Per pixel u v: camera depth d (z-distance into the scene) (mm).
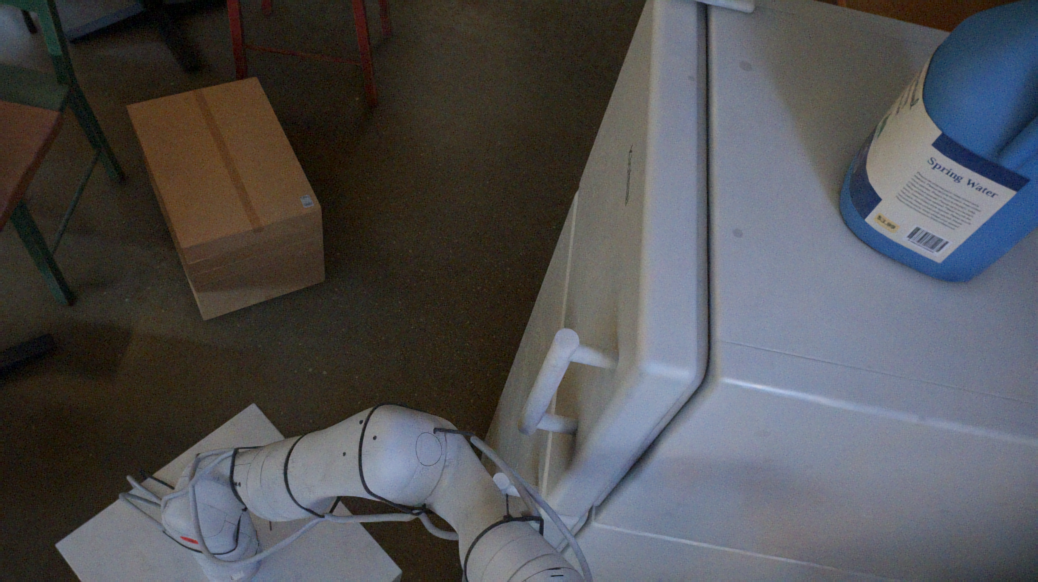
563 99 2960
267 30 2894
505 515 657
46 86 2024
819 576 1026
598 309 862
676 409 715
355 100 2784
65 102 2026
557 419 844
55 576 1845
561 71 3039
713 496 844
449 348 2330
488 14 3143
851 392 653
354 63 2637
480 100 2885
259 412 1439
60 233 2118
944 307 718
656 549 1019
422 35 3016
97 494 1955
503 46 3059
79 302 2214
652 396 674
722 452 749
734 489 821
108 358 2142
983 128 606
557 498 915
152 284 2280
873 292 714
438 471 767
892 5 1206
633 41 992
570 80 3020
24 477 1948
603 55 3127
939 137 633
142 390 2112
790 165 782
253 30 2882
